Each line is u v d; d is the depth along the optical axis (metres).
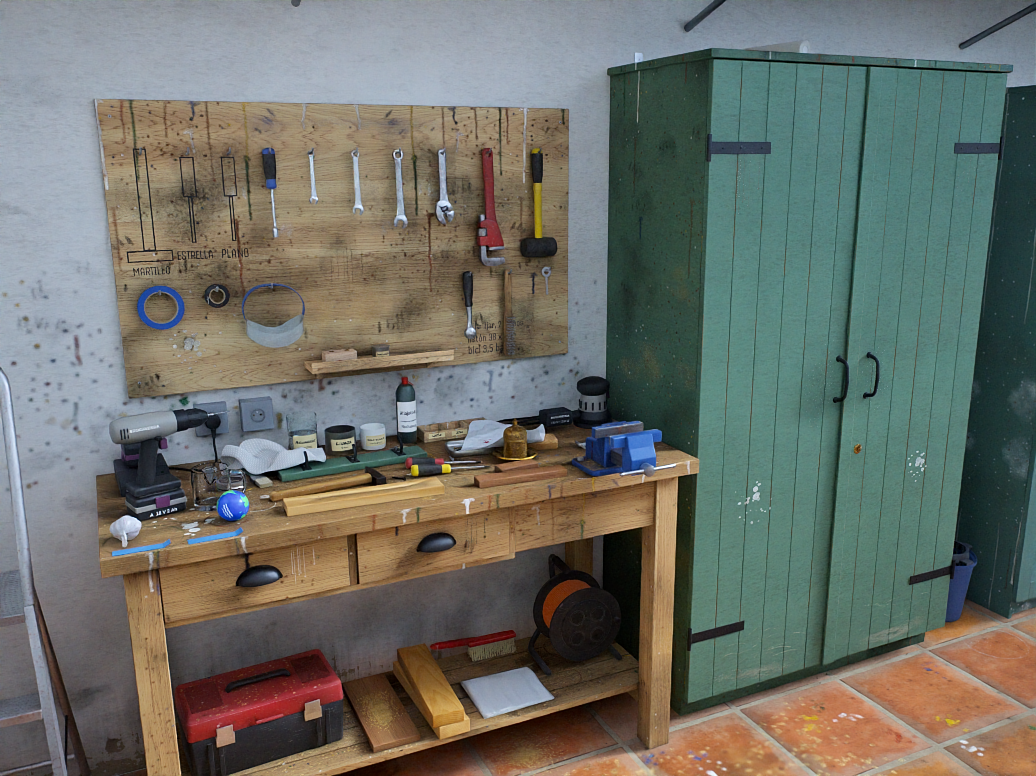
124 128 2.238
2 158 2.160
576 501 2.404
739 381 2.588
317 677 2.426
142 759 2.621
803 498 2.793
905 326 2.821
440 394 2.773
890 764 2.622
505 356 2.817
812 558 2.867
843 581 2.950
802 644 2.931
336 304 2.557
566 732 2.779
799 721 2.825
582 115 2.775
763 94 2.413
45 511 2.368
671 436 2.691
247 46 2.335
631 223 2.763
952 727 2.789
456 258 2.680
